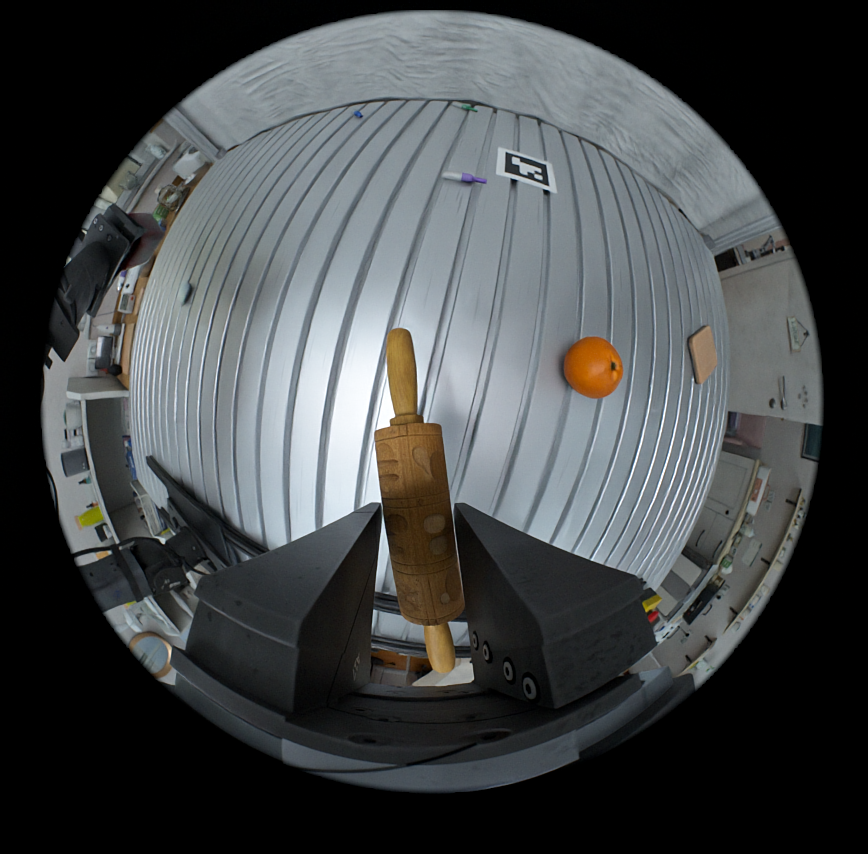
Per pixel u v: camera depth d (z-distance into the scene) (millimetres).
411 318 194
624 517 206
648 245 179
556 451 203
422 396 199
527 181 178
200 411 208
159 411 207
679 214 163
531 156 173
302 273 191
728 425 625
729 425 622
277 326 195
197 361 198
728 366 186
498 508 206
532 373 204
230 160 163
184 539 158
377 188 182
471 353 195
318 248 189
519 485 203
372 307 193
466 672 438
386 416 200
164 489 217
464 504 105
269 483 207
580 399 197
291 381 200
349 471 204
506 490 203
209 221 181
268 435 203
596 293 189
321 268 191
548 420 198
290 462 204
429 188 182
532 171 176
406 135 172
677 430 197
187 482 212
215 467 209
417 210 185
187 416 209
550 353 194
